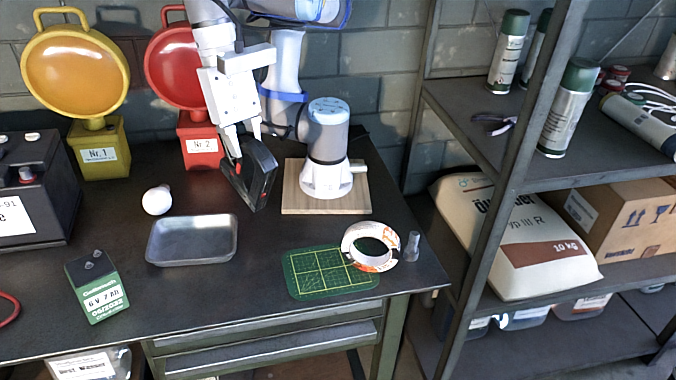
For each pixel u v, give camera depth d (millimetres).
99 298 771
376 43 1248
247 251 944
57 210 901
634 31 1434
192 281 877
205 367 900
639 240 1351
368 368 1682
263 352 925
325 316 895
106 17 1050
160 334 786
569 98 951
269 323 865
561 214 1467
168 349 892
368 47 1249
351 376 1450
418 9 1218
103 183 1093
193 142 1102
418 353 1605
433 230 1465
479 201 1403
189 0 678
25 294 836
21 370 1416
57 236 921
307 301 853
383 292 879
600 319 1759
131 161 1166
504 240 1270
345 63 1261
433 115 1441
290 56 976
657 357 1722
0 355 742
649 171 1040
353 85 1308
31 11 1008
